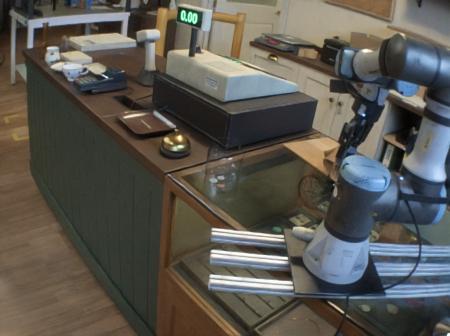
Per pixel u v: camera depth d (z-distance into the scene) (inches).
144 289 52.42
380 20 97.00
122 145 44.85
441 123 22.25
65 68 60.64
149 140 44.55
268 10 173.42
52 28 290.32
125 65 71.09
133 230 50.52
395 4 91.74
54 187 77.67
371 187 23.43
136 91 58.72
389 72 22.04
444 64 20.33
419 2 85.58
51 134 71.50
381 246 31.40
